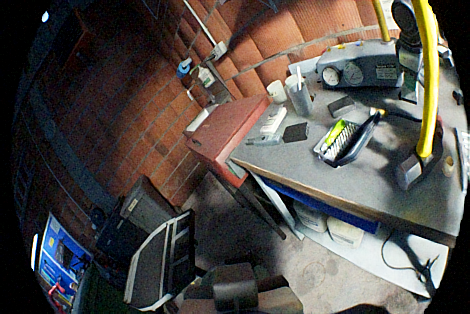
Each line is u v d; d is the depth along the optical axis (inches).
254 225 55.70
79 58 40.11
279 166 16.74
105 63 59.31
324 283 28.11
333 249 26.12
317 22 20.14
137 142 79.03
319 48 23.77
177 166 94.99
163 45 69.16
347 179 10.39
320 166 13.10
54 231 41.48
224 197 78.53
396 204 6.27
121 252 65.68
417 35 3.71
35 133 31.81
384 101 11.32
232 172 28.34
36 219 30.55
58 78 39.56
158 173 88.51
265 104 32.25
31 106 26.14
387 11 9.19
